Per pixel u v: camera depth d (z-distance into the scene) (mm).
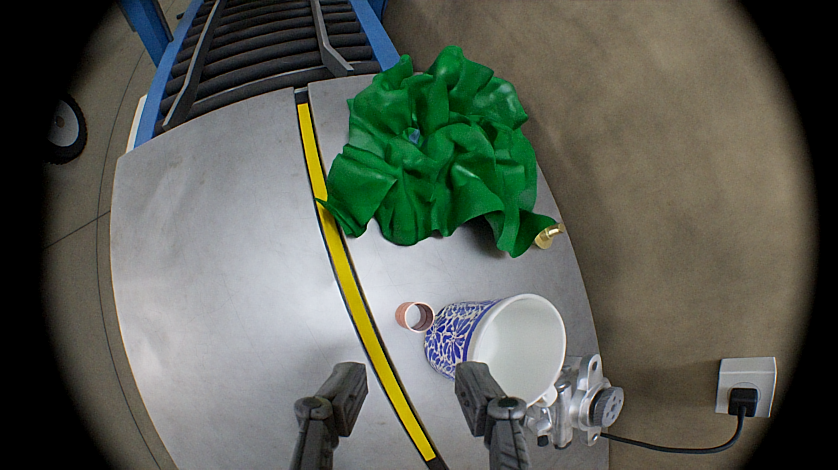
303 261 207
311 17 451
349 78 269
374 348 222
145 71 660
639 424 277
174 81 286
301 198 219
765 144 75
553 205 328
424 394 212
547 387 150
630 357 315
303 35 444
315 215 220
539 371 170
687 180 189
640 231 278
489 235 277
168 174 165
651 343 273
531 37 318
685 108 157
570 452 245
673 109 174
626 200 289
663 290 251
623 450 303
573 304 301
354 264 223
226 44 370
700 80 122
